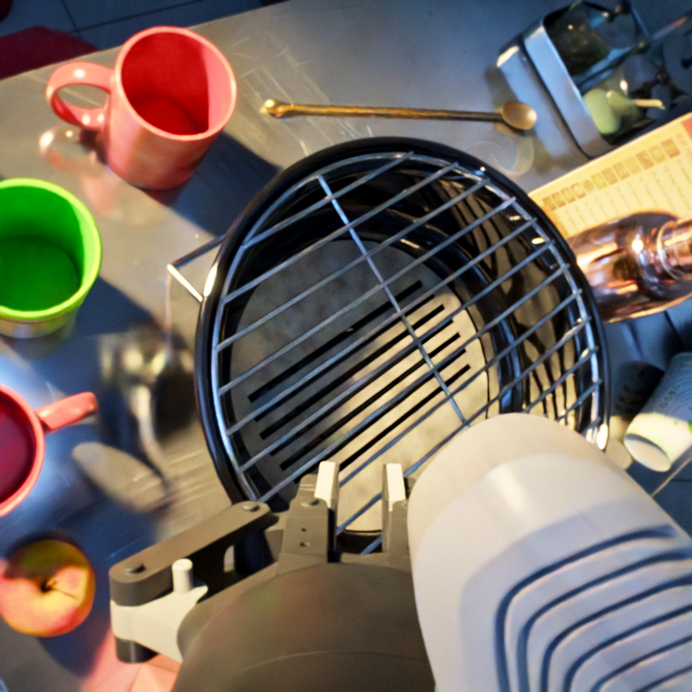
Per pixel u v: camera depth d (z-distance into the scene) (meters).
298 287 0.429
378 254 0.457
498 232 0.436
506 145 0.701
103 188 0.523
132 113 0.440
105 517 0.490
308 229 0.424
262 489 0.388
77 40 0.835
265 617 0.119
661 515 0.070
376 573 0.128
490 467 0.070
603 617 0.066
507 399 0.469
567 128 0.743
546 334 0.451
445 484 0.075
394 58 0.657
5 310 0.389
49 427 0.406
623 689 0.068
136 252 0.526
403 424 0.447
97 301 0.509
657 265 0.483
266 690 0.098
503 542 0.066
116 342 0.511
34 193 0.417
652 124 0.751
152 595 0.176
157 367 0.521
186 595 0.180
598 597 0.066
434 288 0.378
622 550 0.065
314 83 0.615
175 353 0.528
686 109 0.832
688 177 0.547
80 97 0.525
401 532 0.191
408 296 0.462
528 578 0.068
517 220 0.423
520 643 0.071
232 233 0.332
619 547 0.065
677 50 0.707
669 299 0.491
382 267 0.457
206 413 0.314
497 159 0.693
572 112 0.723
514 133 0.708
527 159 0.711
